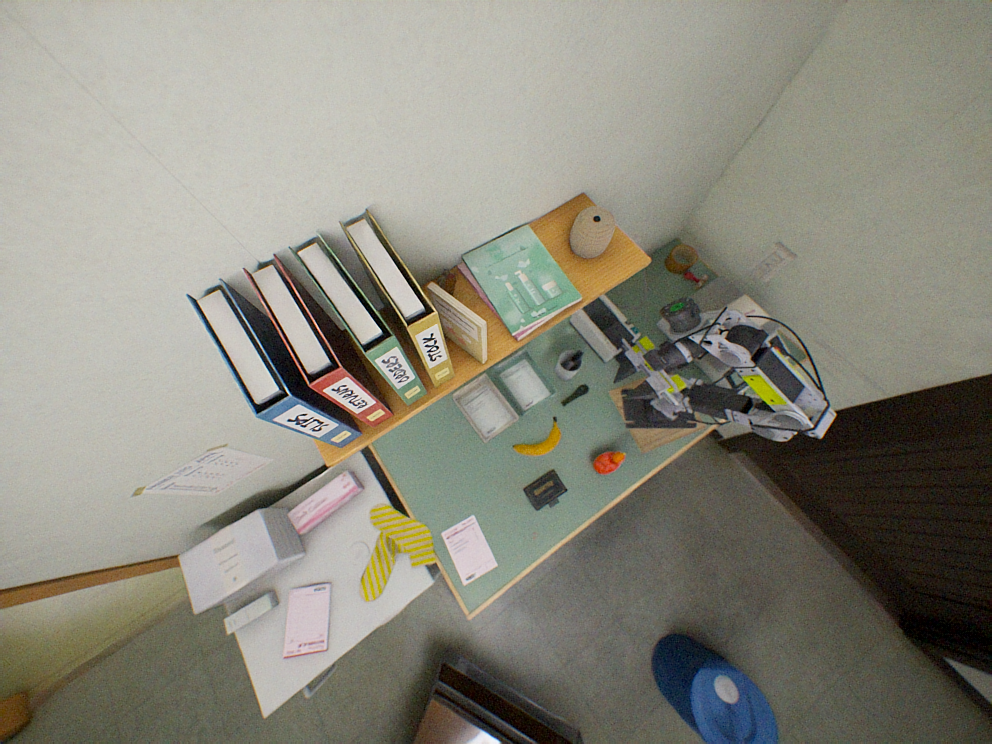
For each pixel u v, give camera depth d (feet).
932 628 5.320
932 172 2.850
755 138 3.554
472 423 3.793
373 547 3.543
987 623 4.801
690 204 4.145
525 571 3.475
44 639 5.640
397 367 1.625
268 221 1.464
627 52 1.868
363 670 5.434
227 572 3.070
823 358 4.164
